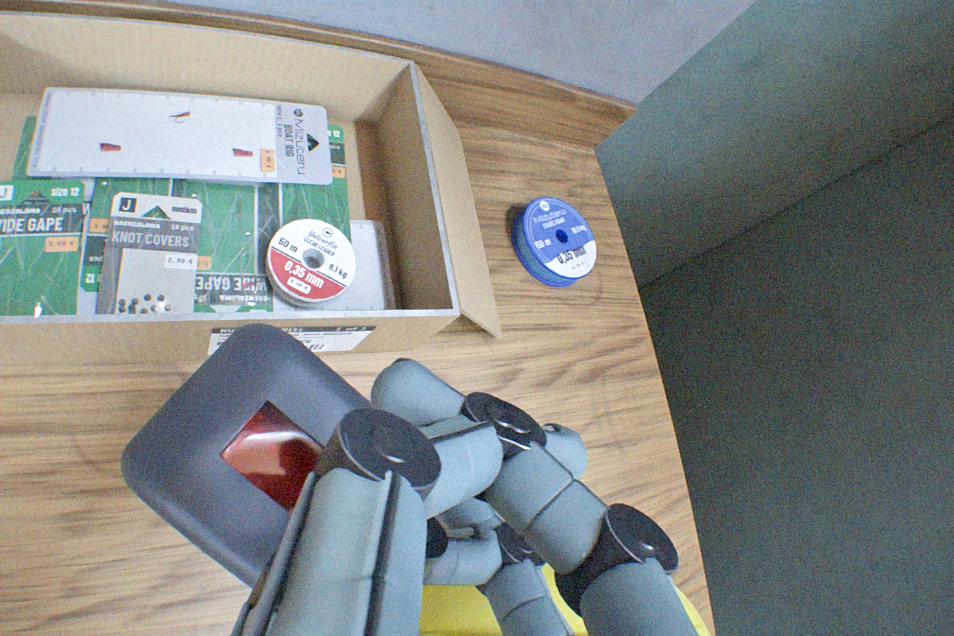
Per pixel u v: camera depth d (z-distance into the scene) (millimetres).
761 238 1002
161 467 140
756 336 1018
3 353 243
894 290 763
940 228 686
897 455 749
